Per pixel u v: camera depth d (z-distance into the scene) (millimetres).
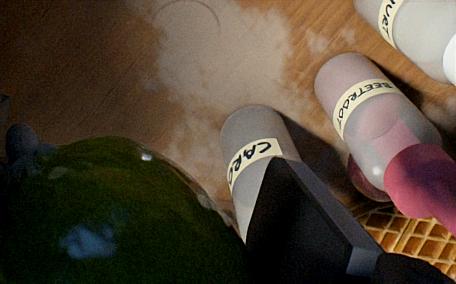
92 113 377
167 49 372
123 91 376
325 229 73
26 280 67
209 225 81
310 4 384
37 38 349
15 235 71
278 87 403
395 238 469
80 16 350
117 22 357
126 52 366
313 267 74
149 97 383
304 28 390
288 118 416
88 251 69
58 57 357
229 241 83
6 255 70
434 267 63
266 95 403
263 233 95
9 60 350
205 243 78
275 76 399
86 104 374
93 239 70
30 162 84
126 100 379
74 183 76
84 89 369
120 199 75
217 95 394
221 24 374
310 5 384
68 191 75
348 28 398
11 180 82
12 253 70
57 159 82
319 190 87
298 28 389
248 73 393
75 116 375
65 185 75
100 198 74
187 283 72
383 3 335
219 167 418
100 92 373
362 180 398
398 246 477
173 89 384
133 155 85
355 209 452
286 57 395
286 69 399
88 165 79
